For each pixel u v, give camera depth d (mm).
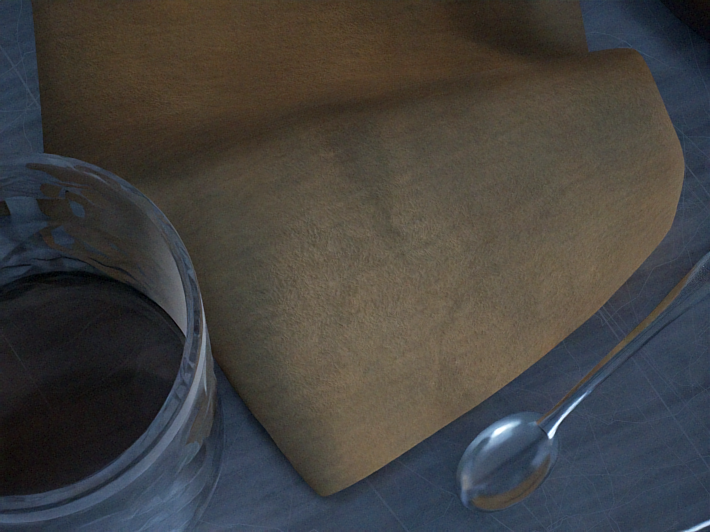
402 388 523
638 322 544
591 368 539
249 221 511
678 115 566
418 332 521
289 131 514
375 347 518
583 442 532
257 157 512
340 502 528
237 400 538
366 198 509
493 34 574
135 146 537
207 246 514
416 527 525
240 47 572
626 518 524
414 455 532
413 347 522
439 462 531
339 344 516
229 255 513
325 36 575
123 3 576
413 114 508
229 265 513
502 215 513
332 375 516
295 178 509
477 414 535
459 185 509
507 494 525
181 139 529
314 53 570
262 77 562
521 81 507
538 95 504
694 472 528
